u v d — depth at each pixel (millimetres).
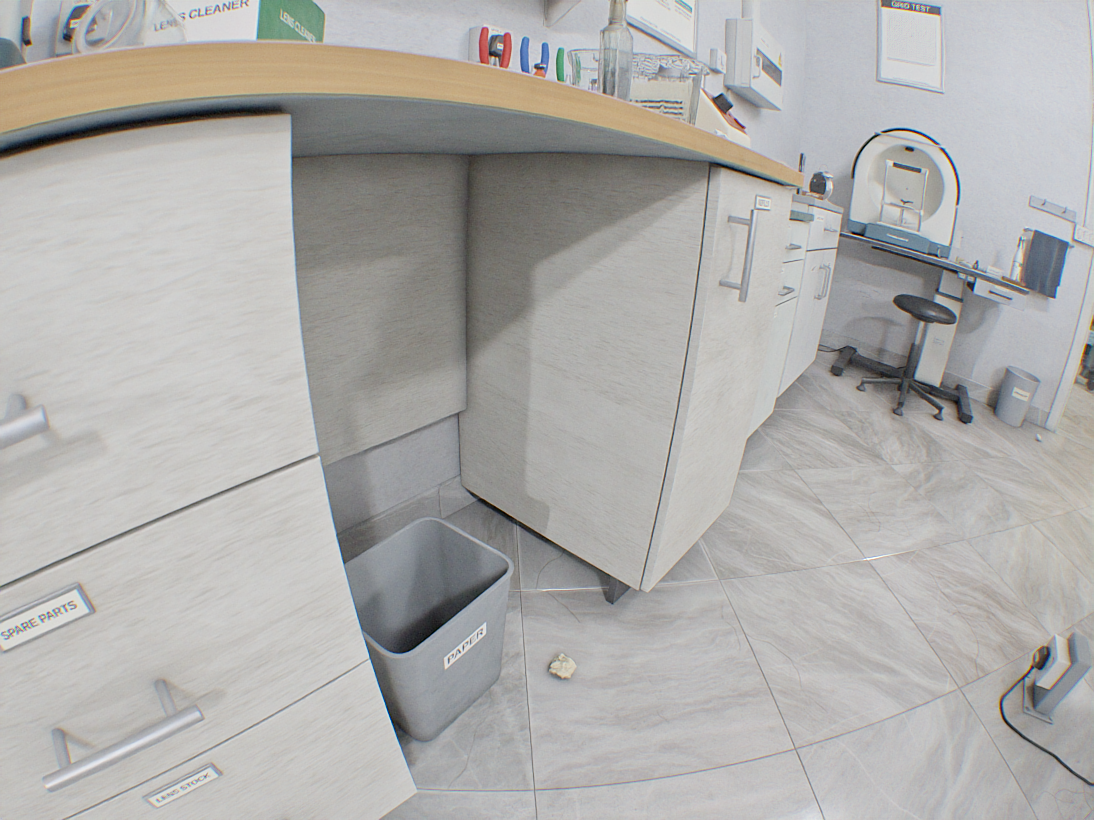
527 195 834
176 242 196
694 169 625
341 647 371
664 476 832
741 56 1527
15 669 156
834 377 2355
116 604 213
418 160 817
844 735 682
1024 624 824
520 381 990
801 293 1654
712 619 973
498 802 613
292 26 335
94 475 192
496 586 683
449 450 1208
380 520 1087
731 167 638
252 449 267
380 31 692
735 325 811
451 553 816
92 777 199
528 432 1020
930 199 1970
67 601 185
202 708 274
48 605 175
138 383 202
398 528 1138
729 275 724
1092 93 1136
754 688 806
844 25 2028
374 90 225
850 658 844
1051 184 1558
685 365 747
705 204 637
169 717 220
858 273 2588
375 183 773
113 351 187
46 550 174
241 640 292
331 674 370
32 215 132
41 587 172
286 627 322
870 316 2617
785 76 2109
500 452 1102
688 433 795
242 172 209
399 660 566
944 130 1909
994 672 724
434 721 680
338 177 718
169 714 222
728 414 937
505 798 620
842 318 2747
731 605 1009
